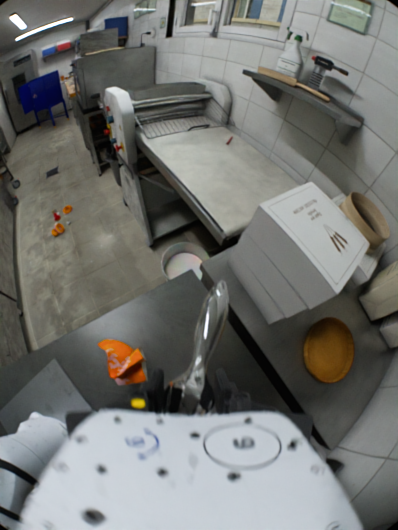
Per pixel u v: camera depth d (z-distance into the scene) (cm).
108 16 103.5
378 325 49.3
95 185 186.6
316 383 40.0
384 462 12.0
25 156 215.8
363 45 17.7
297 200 34.5
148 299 46.8
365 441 23.3
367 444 21.8
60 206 169.3
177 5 55.0
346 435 31.2
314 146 67.1
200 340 15.7
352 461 20.3
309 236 30.4
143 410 8.6
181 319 45.5
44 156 213.7
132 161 92.3
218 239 61.2
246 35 54.5
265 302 44.5
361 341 46.2
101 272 142.6
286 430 5.8
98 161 186.7
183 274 50.9
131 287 140.2
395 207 47.2
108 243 155.1
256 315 47.8
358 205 54.0
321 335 46.1
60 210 166.8
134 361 34.5
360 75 29.4
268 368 45.6
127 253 152.8
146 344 41.8
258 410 9.4
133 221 168.1
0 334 73.5
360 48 19.8
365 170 52.4
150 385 11.4
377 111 34.1
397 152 36.4
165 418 7.2
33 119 255.8
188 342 43.1
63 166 201.5
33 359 34.8
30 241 146.7
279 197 34.0
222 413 10.9
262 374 40.9
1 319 80.8
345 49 25.1
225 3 39.2
